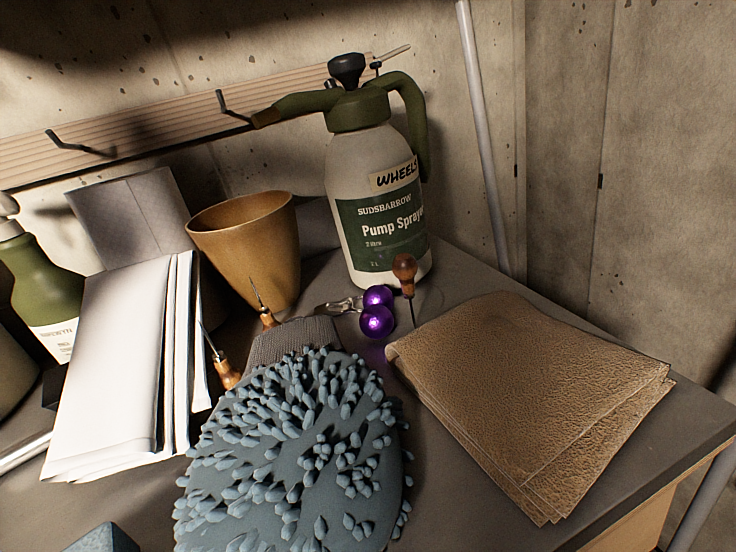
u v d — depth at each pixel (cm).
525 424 28.7
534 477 25.8
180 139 54.8
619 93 60.1
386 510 23.6
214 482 26.9
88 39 48.3
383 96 43.9
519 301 41.6
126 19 49.0
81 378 36.5
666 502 32.1
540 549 23.6
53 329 46.4
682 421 28.6
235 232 44.6
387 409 28.8
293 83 57.8
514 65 74.0
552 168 78.3
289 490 25.0
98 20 48.0
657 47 52.9
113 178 52.2
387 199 45.9
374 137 44.6
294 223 51.1
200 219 52.9
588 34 61.1
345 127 43.9
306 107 41.2
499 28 69.8
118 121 51.1
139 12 49.2
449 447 30.9
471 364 35.3
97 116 50.0
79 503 33.8
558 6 64.0
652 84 55.2
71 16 46.8
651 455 27.0
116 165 54.6
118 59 50.2
